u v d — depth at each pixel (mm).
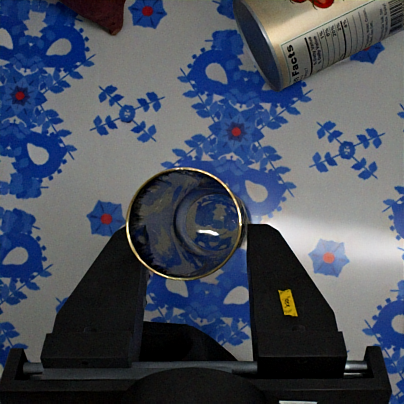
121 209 508
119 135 513
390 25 456
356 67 512
